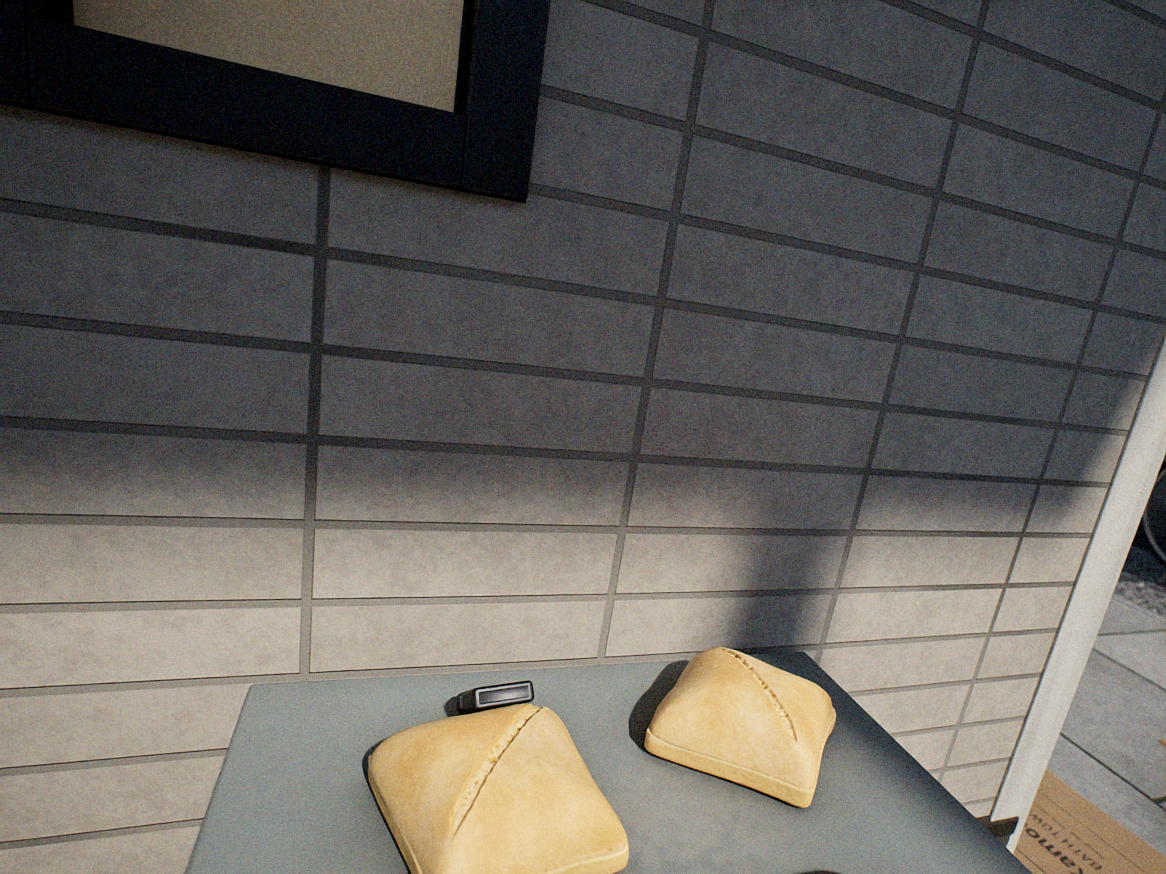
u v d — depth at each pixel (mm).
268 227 367
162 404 375
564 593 498
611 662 531
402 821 305
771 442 521
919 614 636
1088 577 703
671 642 545
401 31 383
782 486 537
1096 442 650
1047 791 1195
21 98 309
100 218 341
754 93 436
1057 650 723
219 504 401
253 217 364
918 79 472
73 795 422
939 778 726
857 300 509
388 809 318
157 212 349
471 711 391
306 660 447
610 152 417
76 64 312
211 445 390
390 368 411
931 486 592
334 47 375
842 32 444
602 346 452
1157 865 1054
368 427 417
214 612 418
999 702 722
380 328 402
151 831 446
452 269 406
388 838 317
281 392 394
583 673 480
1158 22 528
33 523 371
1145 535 2950
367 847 310
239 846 300
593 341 449
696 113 427
